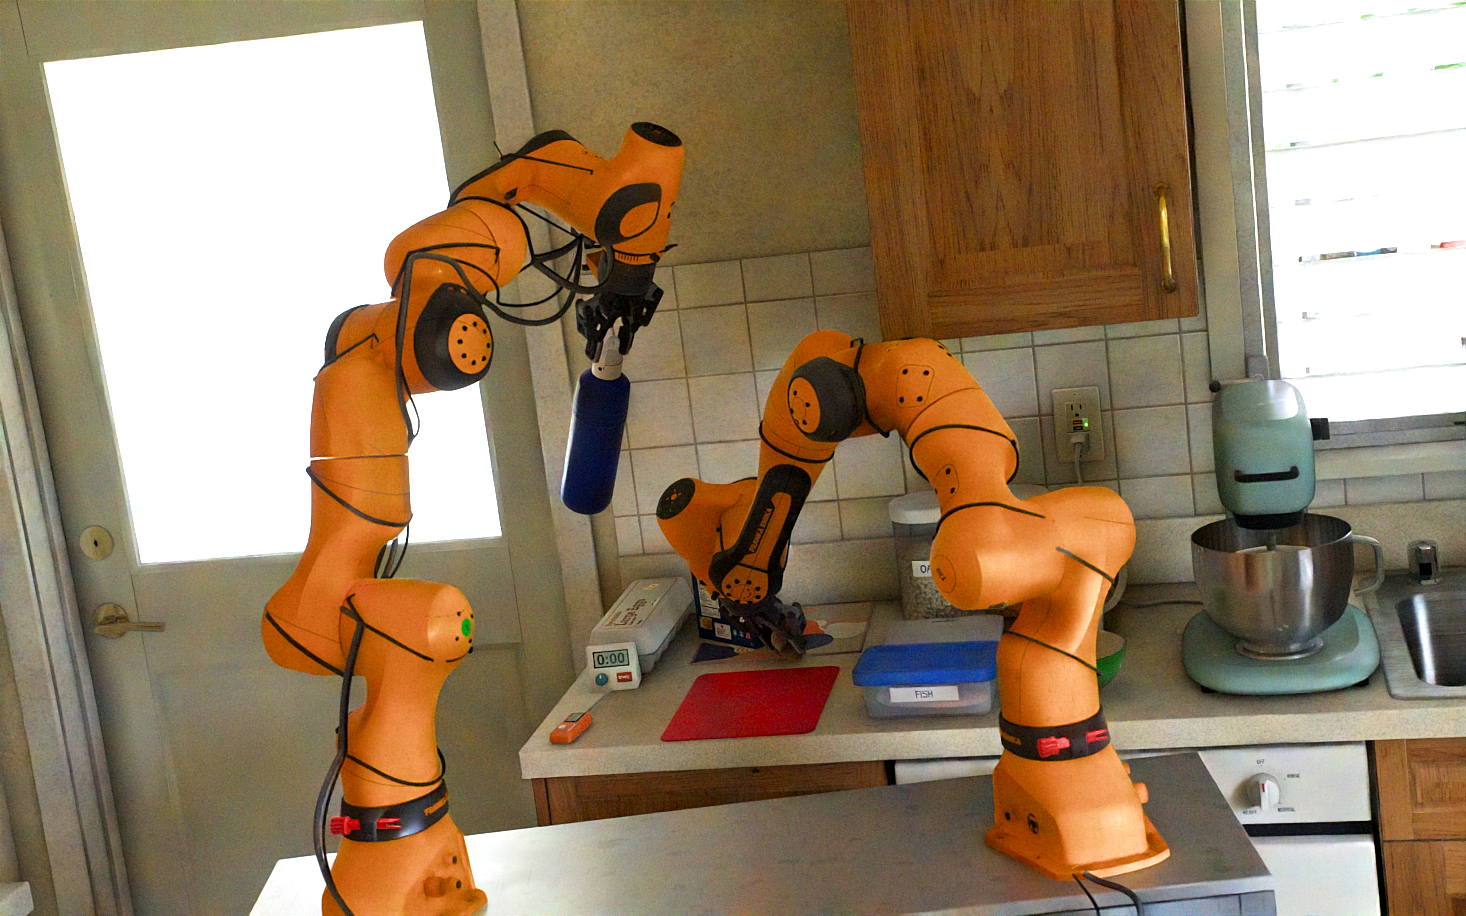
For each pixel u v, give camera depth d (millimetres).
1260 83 3263
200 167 3706
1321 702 2838
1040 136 3003
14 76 3712
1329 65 3317
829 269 3422
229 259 3734
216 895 3995
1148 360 3362
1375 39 3224
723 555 2969
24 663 3829
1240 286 3325
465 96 3577
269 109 3661
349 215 3677
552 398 3546
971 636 3217
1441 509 3320
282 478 3807
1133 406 3382
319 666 2527
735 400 3497
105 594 3899
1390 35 3270
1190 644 3017
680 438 3529
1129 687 2976
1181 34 3256
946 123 3023
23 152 3740
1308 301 3400
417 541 3787
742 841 2666
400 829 2523
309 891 2691
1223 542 3016
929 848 2576
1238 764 2872
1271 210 3337
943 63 3006
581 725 3060
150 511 3866
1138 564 3423
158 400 3816
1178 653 3090
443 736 3844
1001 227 3041
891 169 3049
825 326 3443
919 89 3025
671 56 3401
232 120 3678
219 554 3861
